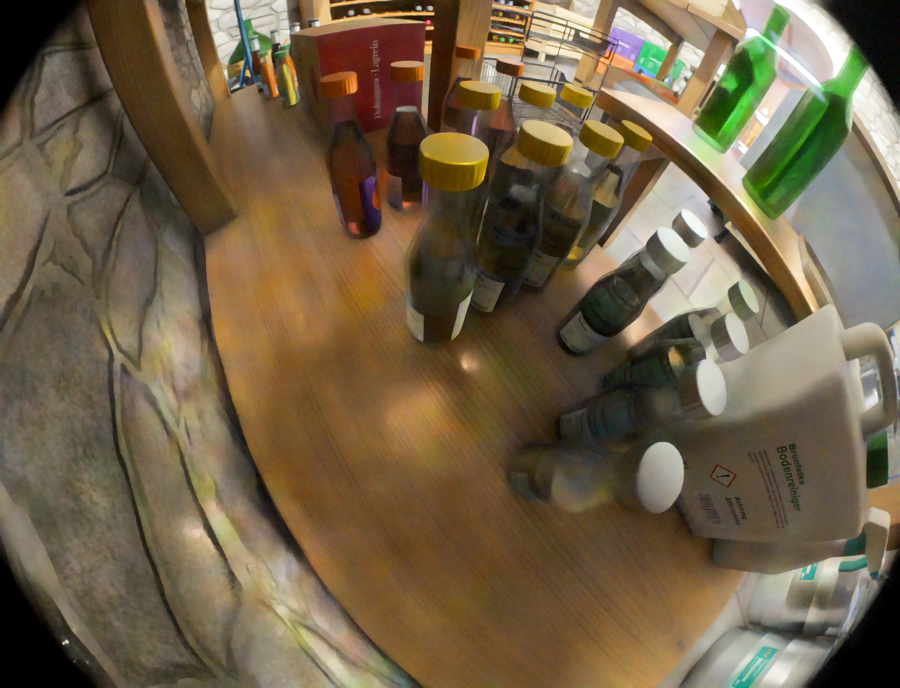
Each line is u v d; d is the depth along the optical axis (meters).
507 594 0.190
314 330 0.281
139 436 0.114
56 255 0.055
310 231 0.336
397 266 0.323
